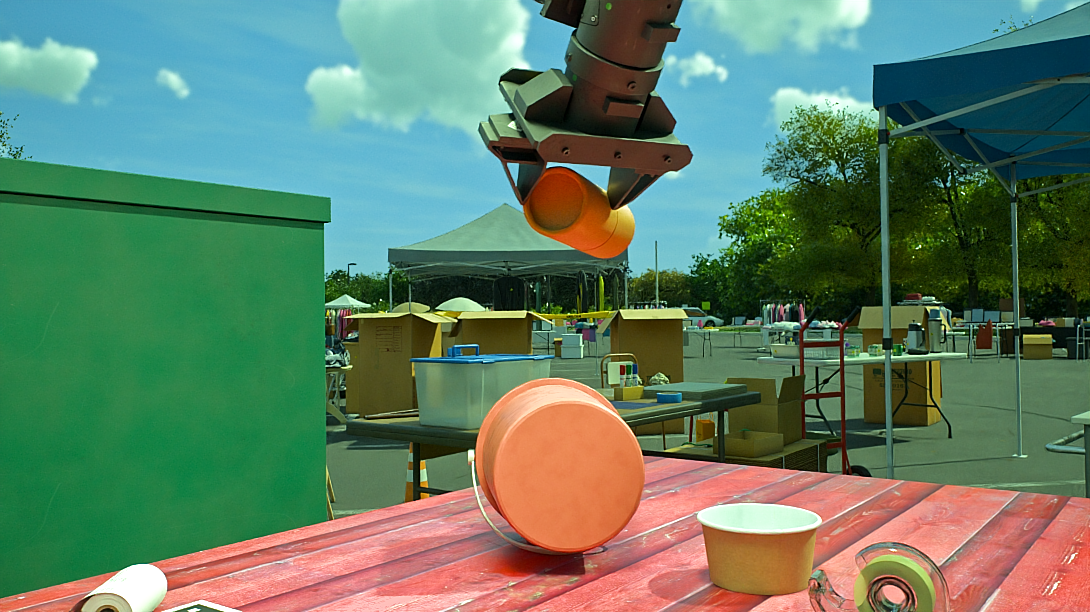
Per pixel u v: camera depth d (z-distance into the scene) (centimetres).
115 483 166.4
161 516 173.3
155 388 172.9
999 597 76.7
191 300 179.1
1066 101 573.1
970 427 840.1
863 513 110.0
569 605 76.2
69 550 159.7
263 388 191.7
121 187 167.5
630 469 85.0
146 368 171.6
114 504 166.2
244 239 188.9
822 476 135.9
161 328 174.1
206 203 181.1
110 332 166.3
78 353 161.7
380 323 841.2
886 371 431.1
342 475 624.2
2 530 151.3
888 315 430.3
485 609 75.4
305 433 199.9
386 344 838.1
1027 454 674.3
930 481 570.5
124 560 167.4
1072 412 954.5
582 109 56.3
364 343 848.6
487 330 809.0
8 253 153.0
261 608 76.5
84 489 162.0
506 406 98.5
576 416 84.8
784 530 77.3
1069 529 100.4
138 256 170.8
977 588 79.3
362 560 91.6
